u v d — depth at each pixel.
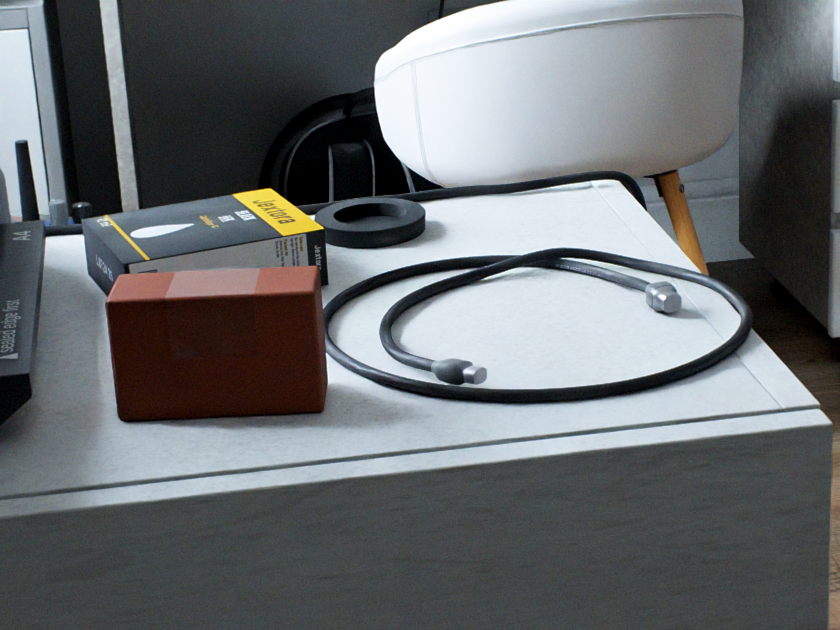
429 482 0.848
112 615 0.846
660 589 0.883
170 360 0.896
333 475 0.844
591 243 1.118
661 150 2.575
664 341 0.969
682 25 2.515
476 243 1.129
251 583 0.851
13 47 2.647
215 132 3.313
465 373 0.914
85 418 0.915
